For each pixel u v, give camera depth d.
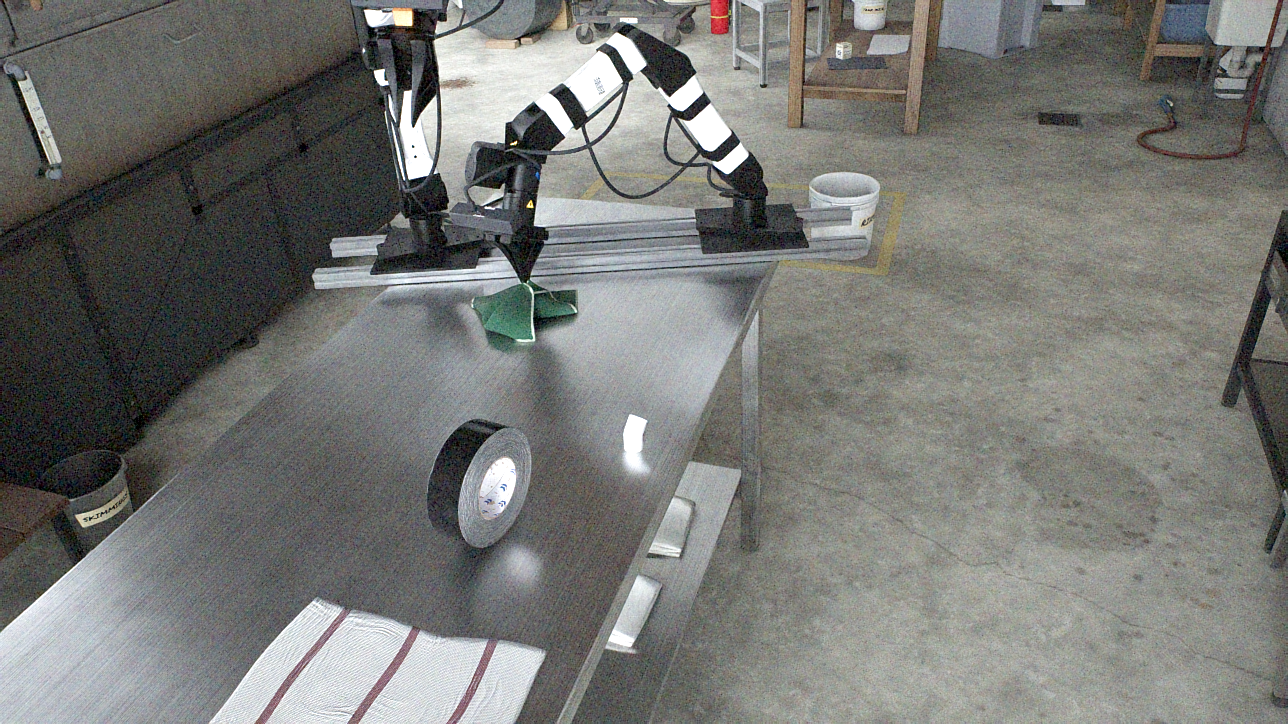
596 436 1.375
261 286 3.361
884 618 2.176
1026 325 3.205
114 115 2.710
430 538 1.213
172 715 1.004
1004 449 2.661
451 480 1.112
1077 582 2.233
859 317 3.310
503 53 6.556
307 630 1.092
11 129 2.419
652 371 1.511
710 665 2.092
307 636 1.085
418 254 1.825
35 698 1.031
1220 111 4.840
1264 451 2.385
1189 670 2.007
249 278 3.298
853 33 5.644
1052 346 3.088
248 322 3.315
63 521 2.194
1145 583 2.218
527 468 1.228
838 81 4.866
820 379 3.003
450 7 7.843
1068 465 2.588
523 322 1.614
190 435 2.936
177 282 2.989
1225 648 2.049
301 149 3.463
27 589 2.405
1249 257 3.520
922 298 3.397
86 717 1.007
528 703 0.993
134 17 2.713
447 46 6.808
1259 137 4.514
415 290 1.789
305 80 3.473
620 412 1.422
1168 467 2.557
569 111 1.570
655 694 1.769
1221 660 2.023
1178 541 2.325
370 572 1.168
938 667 2.052
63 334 2.619
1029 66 5.651
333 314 3.539
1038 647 2.081
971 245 3.725
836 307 3.376
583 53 6.438
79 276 2.639
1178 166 4.272
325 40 3.551
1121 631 2.105
